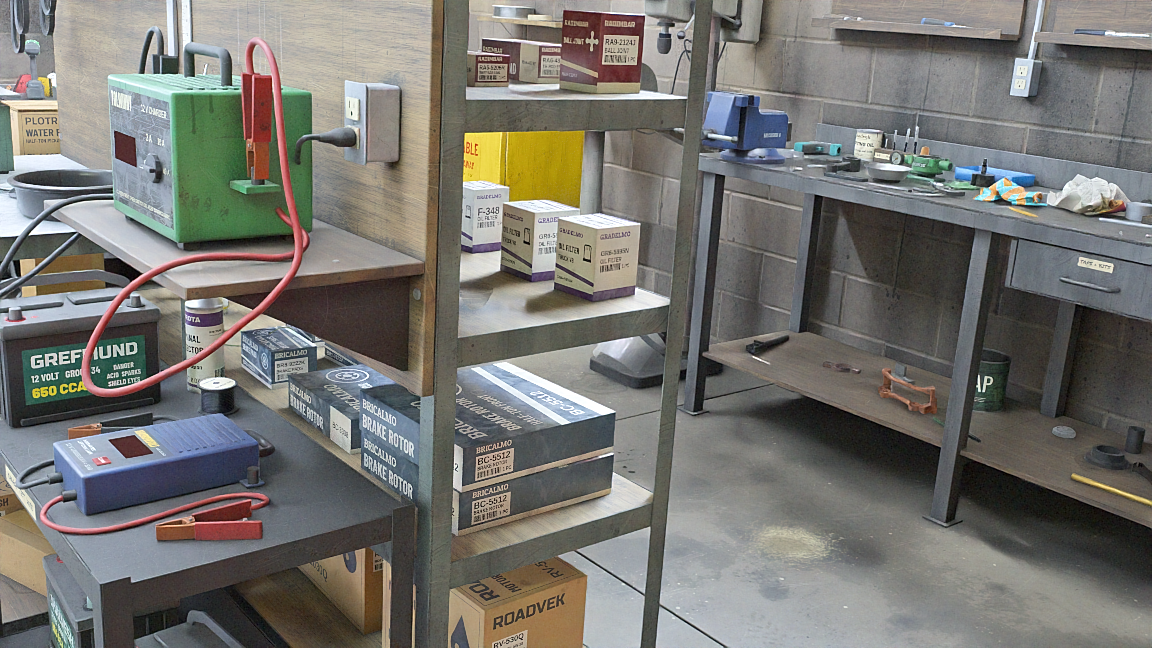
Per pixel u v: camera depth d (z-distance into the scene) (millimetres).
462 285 1946
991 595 2831
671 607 2680
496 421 1912
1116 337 3382
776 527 3130
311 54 1764
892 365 3903
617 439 3697
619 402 4043
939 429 3313
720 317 4665
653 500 1992
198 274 1429
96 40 2588
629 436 3729
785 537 3073
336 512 1661
